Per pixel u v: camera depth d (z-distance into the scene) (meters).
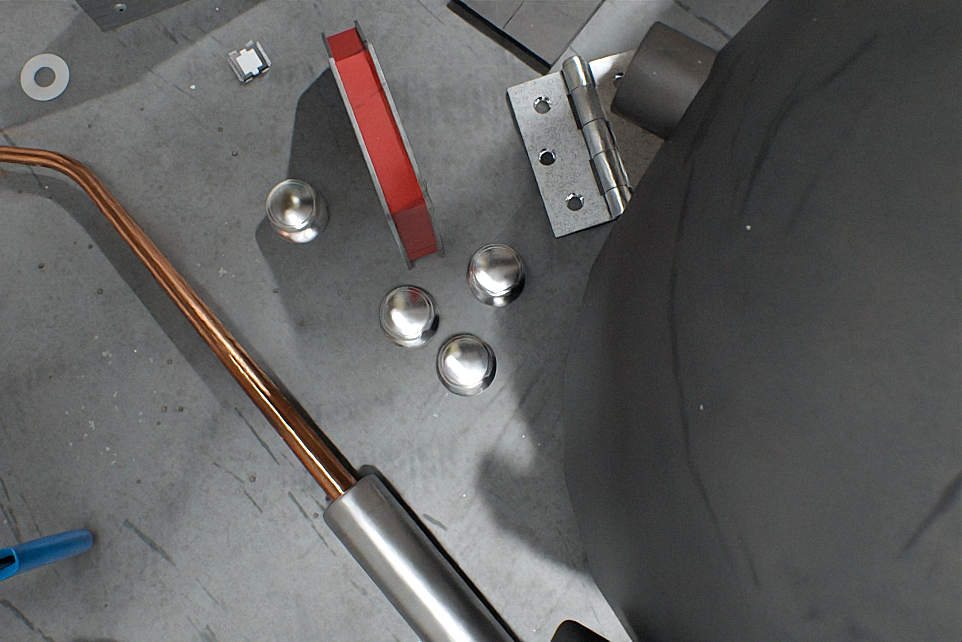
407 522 0.400
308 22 0.461
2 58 0.462
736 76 0.200
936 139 0.148
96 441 0.431
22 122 0.457
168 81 0.458
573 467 0.280
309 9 0.462
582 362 0.261
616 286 0.219
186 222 0.446
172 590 0.420
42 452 0.431
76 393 0.435
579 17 0.451
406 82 0.454
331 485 0.404
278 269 0.442
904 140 0.151
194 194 0.448
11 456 0.431
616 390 0.206
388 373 0.432
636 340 0.198
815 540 0.151
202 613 0.418
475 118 0.451
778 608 0.158
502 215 0.443
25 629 0.419
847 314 0.150
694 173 0.193
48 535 0.425
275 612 0.417
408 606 0.389
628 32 0.455
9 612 0.420
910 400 0.142
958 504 0.138
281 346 0.436
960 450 0.138
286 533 0.422
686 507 0.179
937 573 0.141
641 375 0.195
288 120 0.453
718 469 0.166
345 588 0.418
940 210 0.144
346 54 0.402
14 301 0.443
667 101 0.221
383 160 0.362
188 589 0.420
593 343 0.239
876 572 0.146
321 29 0.460
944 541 0.140
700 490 0.173
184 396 0.433
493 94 0.452
